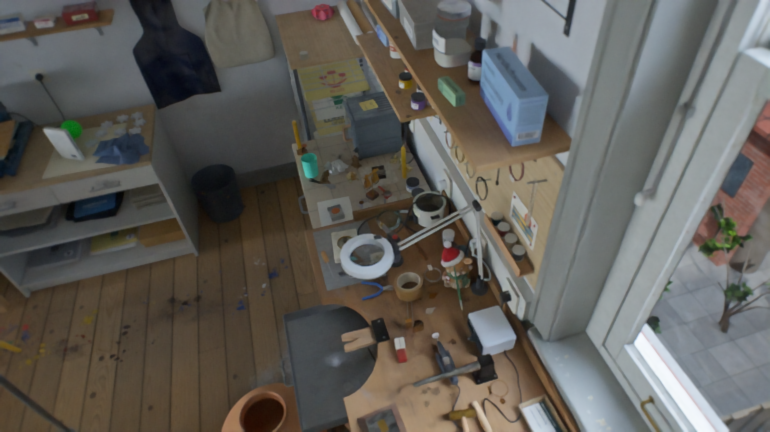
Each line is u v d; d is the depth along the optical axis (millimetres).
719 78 850
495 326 1568
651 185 1078
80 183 2563
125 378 2580
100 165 2579
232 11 2764
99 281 3043
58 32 2459
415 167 2441
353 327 1807
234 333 2746
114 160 2601
